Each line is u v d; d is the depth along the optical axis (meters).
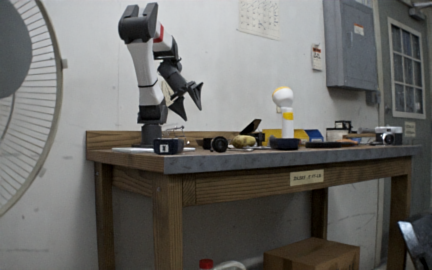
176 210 0.884
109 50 1.384
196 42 1.614
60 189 1.276
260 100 1.829
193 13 1.605
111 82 1.391
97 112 1.359
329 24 2.095
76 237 1.305
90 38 1.340
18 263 1.176
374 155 1.324
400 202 1.597
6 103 1.166
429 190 3.029
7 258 1.154
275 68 1.891
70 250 1.290
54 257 1.254
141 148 1.100
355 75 2.092
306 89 2.029
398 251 1.593
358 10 2.136
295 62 1.980
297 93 1.986
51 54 1.255
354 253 1.574
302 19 2.021
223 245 1.695
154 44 1.175
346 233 2.258
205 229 1.638
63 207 1.280
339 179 1.255
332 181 1.232
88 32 1.334
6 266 1.150
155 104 1.105
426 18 3.038
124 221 1.418
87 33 1.332
